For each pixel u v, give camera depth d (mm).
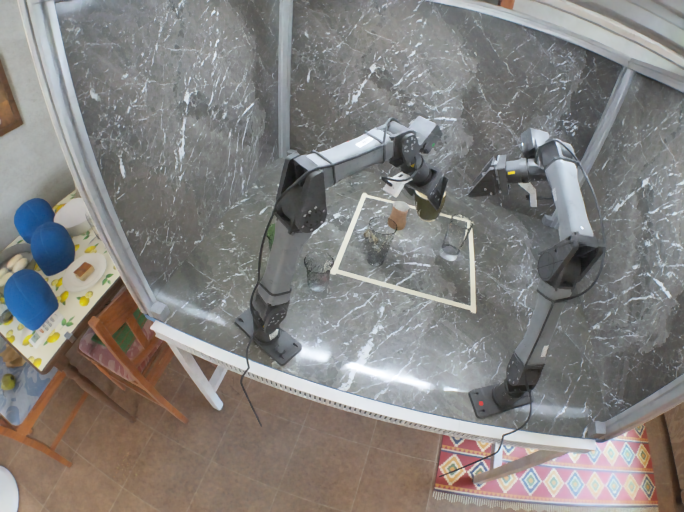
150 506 987
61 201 1275
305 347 782
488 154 1206
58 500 877
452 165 1292
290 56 1156
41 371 683
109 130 534
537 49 871
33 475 914
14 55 808
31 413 820
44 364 700
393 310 889
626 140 807
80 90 431
